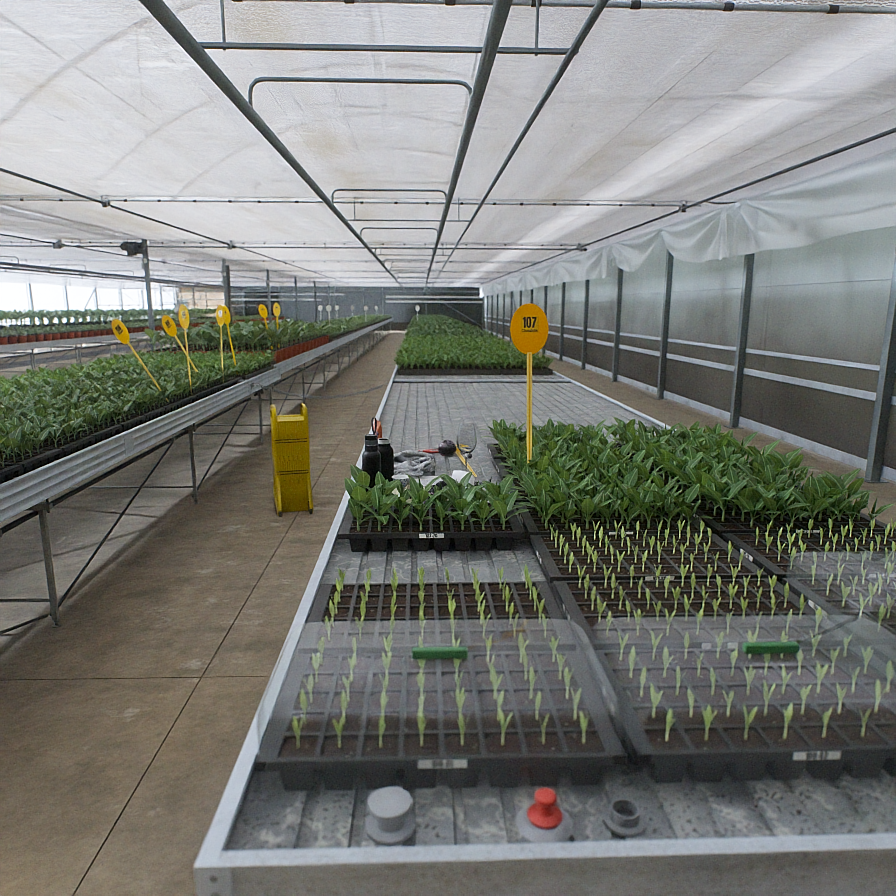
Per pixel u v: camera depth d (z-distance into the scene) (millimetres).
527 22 3104
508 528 2016
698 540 1808
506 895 862
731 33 3236
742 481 2070
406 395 5487
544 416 4456
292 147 5628
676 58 3580
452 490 2105
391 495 2053
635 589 1582
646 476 2386
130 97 4298
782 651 1130
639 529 2000
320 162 6244
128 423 3808
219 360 6797
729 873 868
